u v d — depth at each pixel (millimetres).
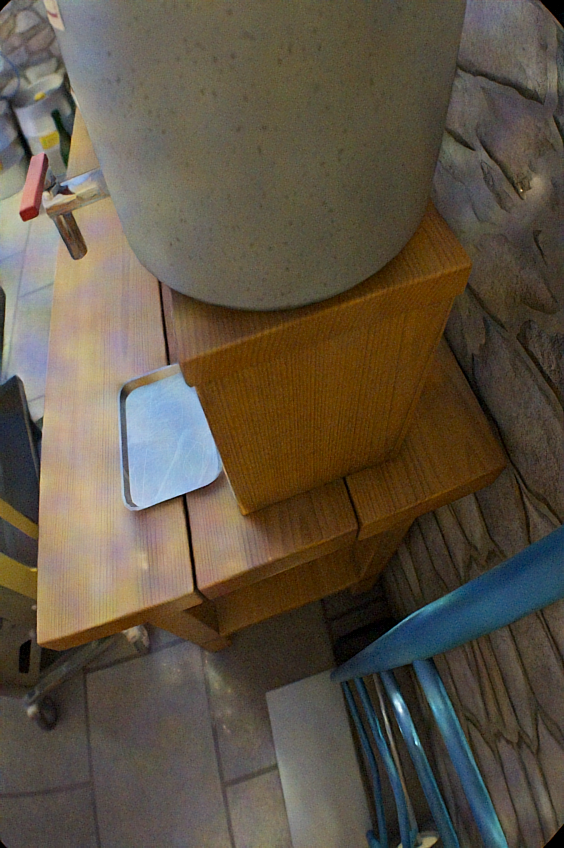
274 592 973
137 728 1031
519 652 484
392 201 195
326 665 1068
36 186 212
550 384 351
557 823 407
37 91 2213
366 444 396
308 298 218
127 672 1097
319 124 150
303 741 988
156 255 220
